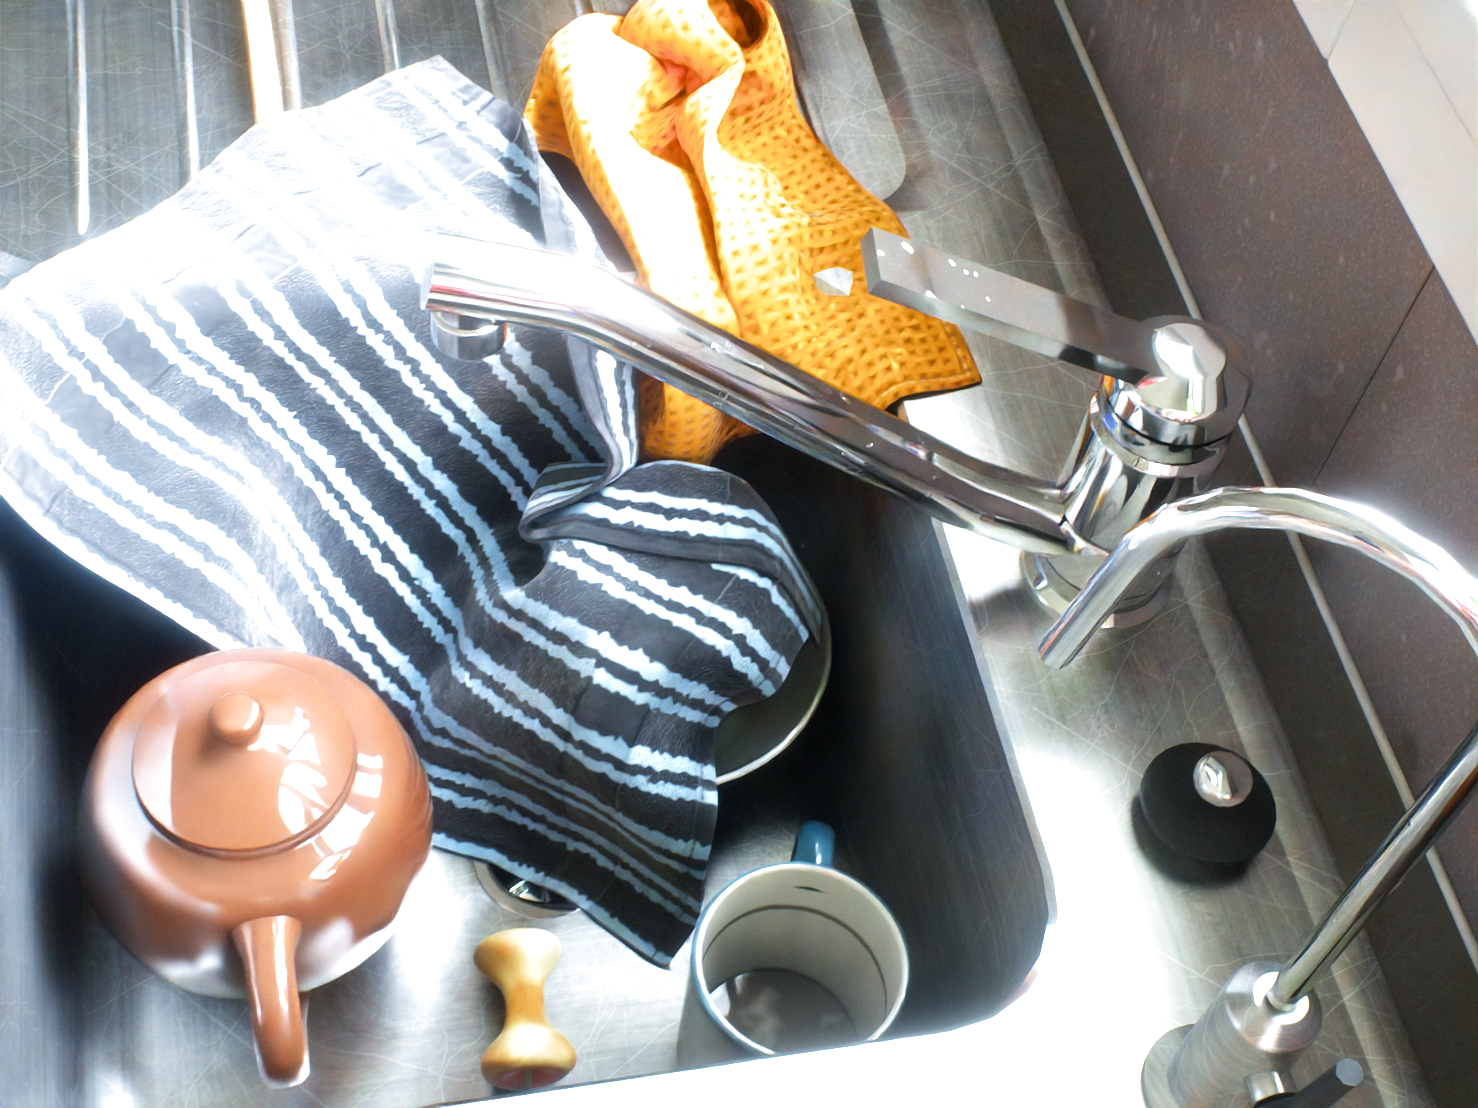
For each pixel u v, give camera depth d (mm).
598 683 783
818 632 839
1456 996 661
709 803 801
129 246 794
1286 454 768
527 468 876
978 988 735
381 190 828
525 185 838
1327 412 734
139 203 818
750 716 879
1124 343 638
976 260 834
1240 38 770
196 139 840
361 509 869
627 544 806
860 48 915
